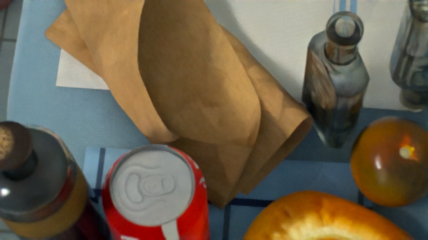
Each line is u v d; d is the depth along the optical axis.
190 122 0.811
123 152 0.817
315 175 0.808
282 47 0.847
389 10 0.858
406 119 0.776
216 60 0.826
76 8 0.838
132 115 0.794
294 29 0.853
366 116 0.826
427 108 0.827
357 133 0.821
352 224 0.761
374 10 0.858
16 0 1.834
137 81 0.763
